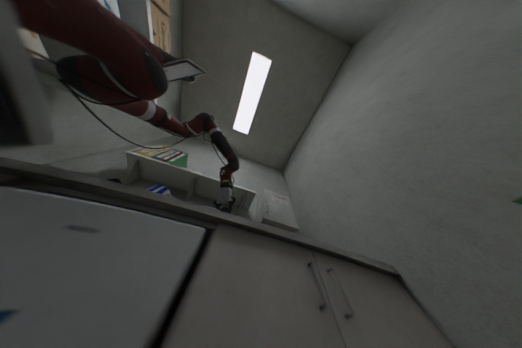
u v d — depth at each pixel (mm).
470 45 616
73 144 1059
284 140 2221
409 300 479
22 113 157
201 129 807
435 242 484
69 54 771
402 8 1079
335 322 338
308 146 1748
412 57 823
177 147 1815
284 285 359
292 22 1561
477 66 568
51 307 217
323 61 1706
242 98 1936
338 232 842
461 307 421
